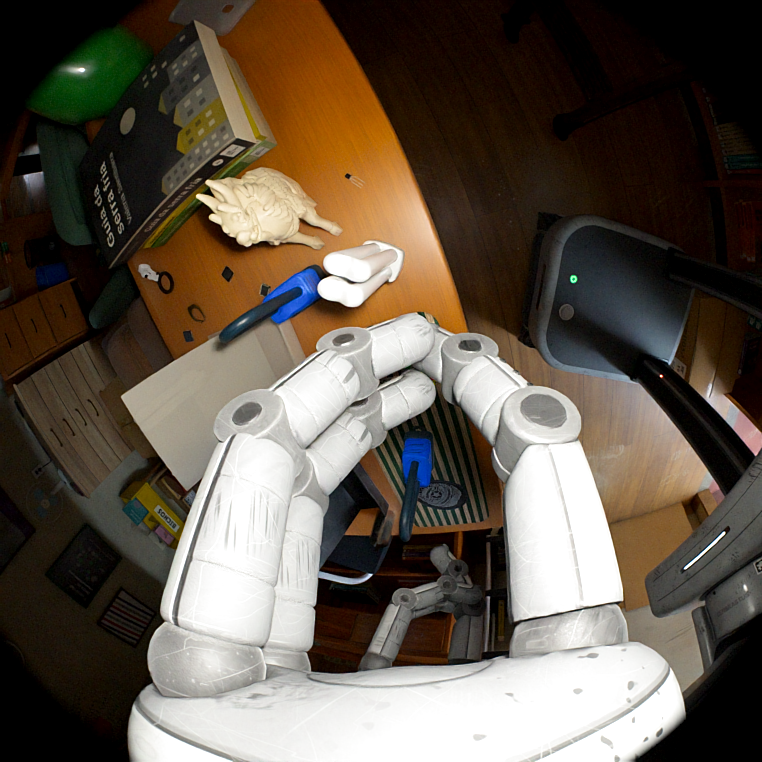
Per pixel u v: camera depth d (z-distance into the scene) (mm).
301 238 231
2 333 844
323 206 241
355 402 94
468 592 170
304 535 64
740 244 422
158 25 111
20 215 1228
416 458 307
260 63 161
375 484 419
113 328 699
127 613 1478
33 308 1072
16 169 317
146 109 130
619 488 1258
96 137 144
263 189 167
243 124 153
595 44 338
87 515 1540
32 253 1162
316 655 1421
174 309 343
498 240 869
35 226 1064
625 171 588
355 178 221
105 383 1597
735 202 359
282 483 53
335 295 154
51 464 1358
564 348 751
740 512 140
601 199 678
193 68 110
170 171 163
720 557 148
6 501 884
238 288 305
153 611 1711
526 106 587
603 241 567
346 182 225
